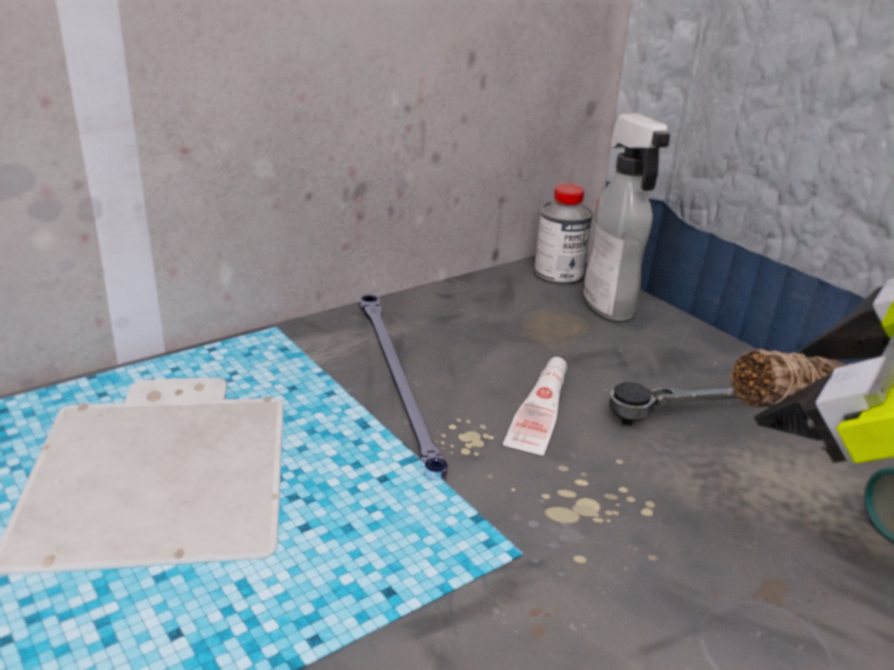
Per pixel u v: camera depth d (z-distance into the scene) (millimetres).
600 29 1047
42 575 593
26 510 642
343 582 603
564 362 856
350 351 895
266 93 822
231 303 900
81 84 718
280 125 845
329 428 766
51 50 694
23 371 797
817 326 920
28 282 764
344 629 566
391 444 750
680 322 996
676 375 888
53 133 722
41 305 780
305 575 607
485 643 566
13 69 684
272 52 807
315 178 896
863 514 705
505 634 574
